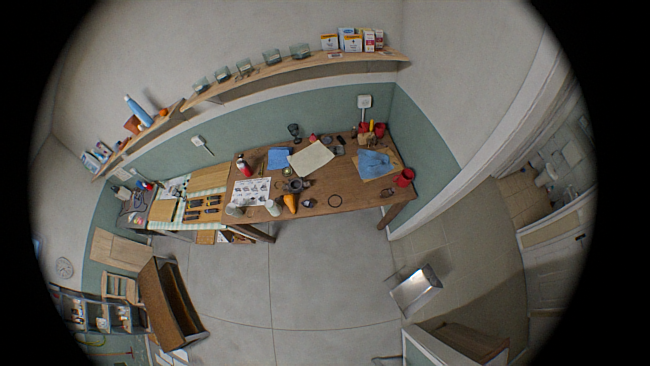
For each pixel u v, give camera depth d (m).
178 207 1.249
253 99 0.904
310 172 1.056
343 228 1.674
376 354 0.924
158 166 1.289
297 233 1.730
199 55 0.572
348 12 0.485
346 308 1.251
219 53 0.600
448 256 1.265
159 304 1.015
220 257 1.701
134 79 0.504
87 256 0.649
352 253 1.525
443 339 0.646
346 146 1.119
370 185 0.938
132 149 0.987
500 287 0.829
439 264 1.254
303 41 0.625
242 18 0.466
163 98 0.715
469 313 0.852
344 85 0.874
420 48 0.478
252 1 0.399
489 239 1.177
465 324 0.800
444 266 1.227
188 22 0.389
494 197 1.390
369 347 0.984
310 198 0.963
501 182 1.446
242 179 1.130
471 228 1.324
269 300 1.389
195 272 1.624
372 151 1.044
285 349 1.080
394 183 0.916
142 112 0.608
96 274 0.698
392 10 0.443
